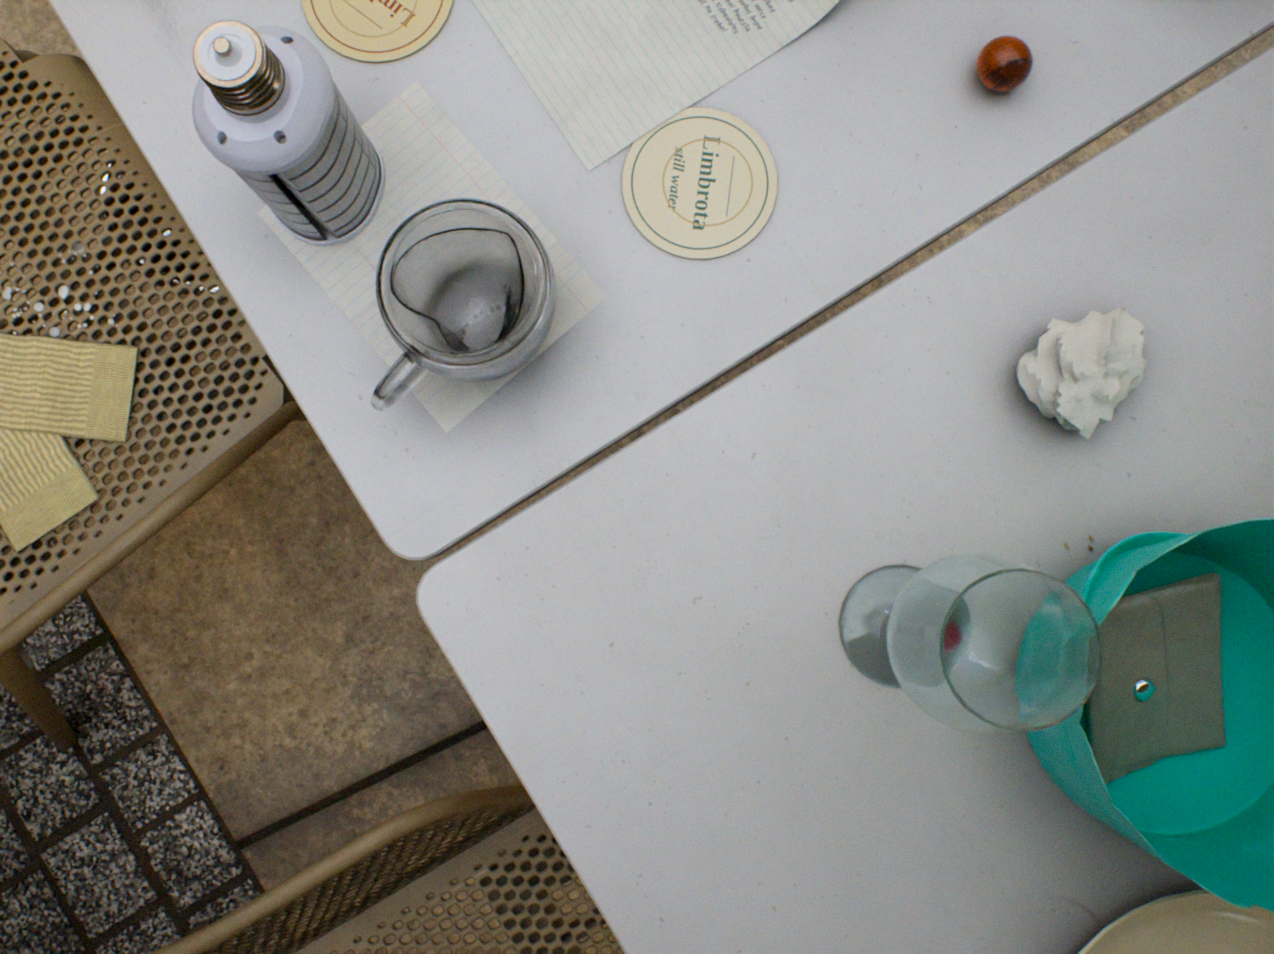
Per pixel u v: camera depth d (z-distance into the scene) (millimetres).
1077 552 670
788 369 680
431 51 698
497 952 1366
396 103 695
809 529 672
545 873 937
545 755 660
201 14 700
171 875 1370
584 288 684
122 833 1377
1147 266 686
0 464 965
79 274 992
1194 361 680
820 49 698
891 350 681
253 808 1381
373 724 1390
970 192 690
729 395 679
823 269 686
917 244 687
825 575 669
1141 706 629
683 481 674
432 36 697
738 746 660
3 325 986
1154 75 696
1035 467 675
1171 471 675
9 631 748
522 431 677
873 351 681
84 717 1387
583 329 682
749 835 656
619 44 698
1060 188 690
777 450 676
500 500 673
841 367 680
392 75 697
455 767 1385
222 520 1412
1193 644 627
